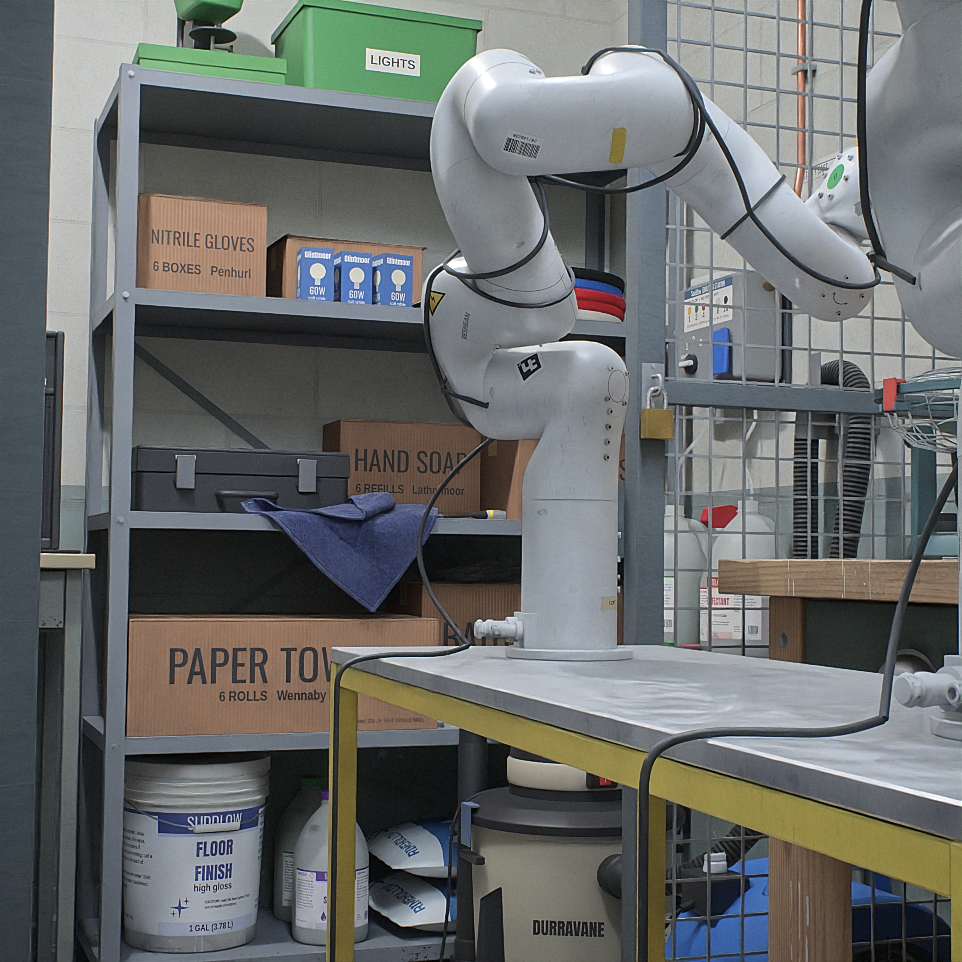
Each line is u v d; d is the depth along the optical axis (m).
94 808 3.416
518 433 1.596
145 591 3.474
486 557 3.757
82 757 3.407
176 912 3.097
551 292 1.490
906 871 0.662
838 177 1.498
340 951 1.674
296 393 3.612
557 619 1.525
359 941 3.217
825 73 3.010
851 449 2.741
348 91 3.319
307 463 3.240
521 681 1.240
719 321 3.152
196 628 3.075
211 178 3.566
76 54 3.473
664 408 2.019
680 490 3.440
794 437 2.939
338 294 3.264
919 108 0.889
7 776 0.855
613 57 1.413
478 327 1.522
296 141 3.587
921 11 0.869
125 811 3.162
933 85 0.871
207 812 3.107
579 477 1.530
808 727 0.909
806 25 3.079
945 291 0.909
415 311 3.249
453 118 1.457
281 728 3.123
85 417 3.445
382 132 3.504
